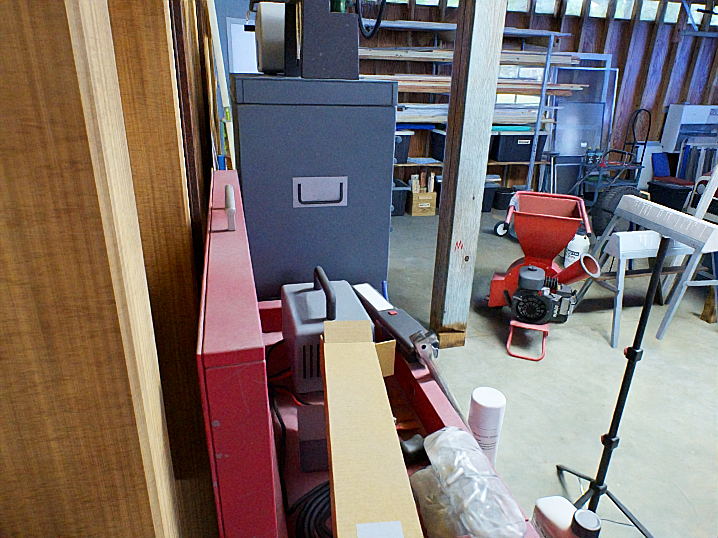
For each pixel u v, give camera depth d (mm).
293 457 682
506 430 2534
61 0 188
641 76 7109
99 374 246
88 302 232
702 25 7021
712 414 2709
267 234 984
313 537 560
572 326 3619
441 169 6834
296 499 616
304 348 769
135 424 262
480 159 2835
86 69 200
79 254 223
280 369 881
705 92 7484
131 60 551
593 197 6515
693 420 2656
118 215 235
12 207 209
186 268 653
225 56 3242
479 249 5153
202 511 806
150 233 625
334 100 923
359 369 661
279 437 718
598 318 3753
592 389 2892
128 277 248
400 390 834
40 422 247
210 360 326
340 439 536
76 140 206
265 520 390
